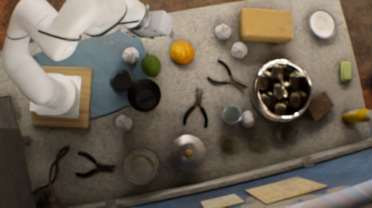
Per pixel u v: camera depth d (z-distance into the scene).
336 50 1.300
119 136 1.227
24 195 0.986
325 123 1.279
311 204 0.761
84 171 1.211
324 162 1.169
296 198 0.803
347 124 1.285
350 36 2.214
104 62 1.239
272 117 1.200
